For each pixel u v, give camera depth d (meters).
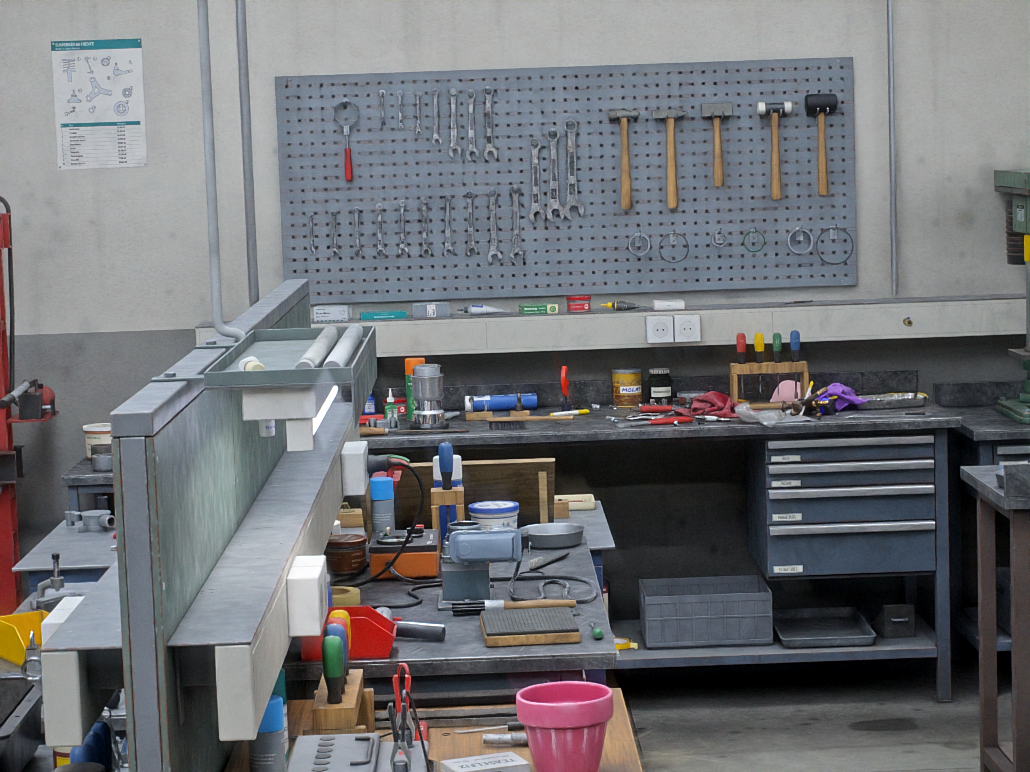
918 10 7.762
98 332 7.835
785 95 7.765
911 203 7.829
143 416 2.743
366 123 7.755
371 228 7.792
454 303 7.842
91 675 2.874
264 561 3.320
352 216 7.787
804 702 7.415
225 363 3.230
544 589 4.712
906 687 7.565
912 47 7.775
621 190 7.766
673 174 7.759
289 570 3.350
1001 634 7.493
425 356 7.860
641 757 6.855
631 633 7.699
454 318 7.667
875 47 7.773
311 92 7.742
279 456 4.379
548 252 7.829
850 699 7.433
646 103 7.762
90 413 7.864
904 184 7.822
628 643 7.479
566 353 7.866
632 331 7.680
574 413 7.584
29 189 7.782
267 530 3.585
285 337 3.654
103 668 2.874
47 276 7.813
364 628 4.127
